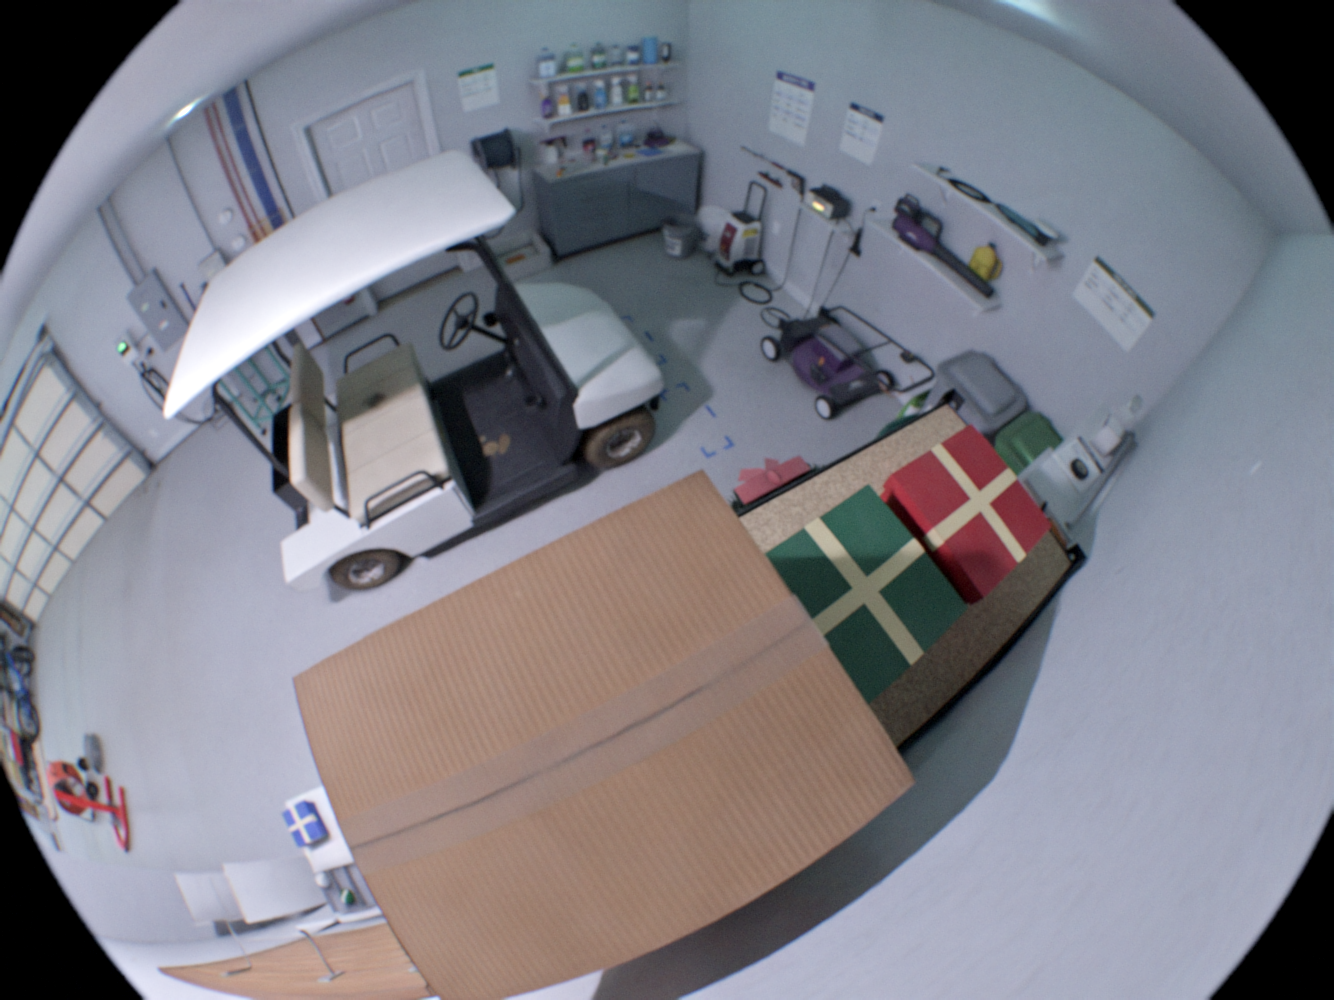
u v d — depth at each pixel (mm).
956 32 1179
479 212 1275
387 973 419
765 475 1017
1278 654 94
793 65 2220
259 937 858
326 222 1327
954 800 352
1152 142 733
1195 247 858
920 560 604
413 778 282
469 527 2698
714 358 3375
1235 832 52
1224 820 66
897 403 3274
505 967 218
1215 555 255
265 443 2960
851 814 284
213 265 2078
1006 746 373
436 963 210
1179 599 280
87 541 2321
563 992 316
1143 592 375
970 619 681
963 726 523
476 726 306
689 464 2944
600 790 291
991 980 111
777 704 323
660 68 2948
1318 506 91
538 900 249
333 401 2419
